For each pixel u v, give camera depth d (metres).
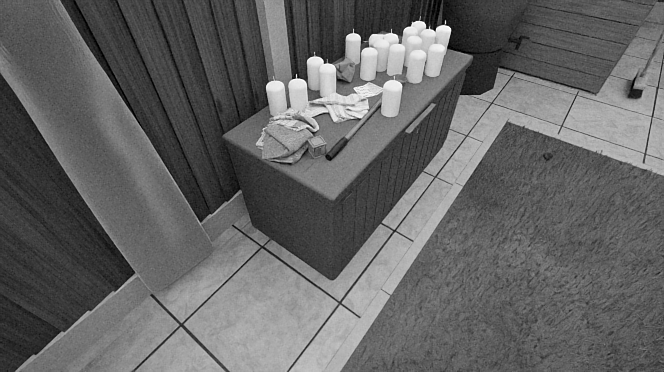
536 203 1.754
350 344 1.292
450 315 1.353
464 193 1.802
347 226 1.284
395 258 1.547
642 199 1.749
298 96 1.275
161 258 1.234
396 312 1.353
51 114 0.736
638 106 2.332
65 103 0.733
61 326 1.171
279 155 1.127
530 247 1.573
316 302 1.409
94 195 0.928
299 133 1.155
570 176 1.883
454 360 1.247
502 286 1.443
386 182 1.451
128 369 1.245
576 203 1.749
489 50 2.231
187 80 1.148
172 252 1.257
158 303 1.419
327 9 1.574
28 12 0.628
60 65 0.697
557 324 1.330
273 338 1.312
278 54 1.394
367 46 1.743
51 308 1.116
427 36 1.546
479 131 2.170
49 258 1.039
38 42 0.655
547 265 1.508
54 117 0.742
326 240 1.256
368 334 1.316
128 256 1.150
